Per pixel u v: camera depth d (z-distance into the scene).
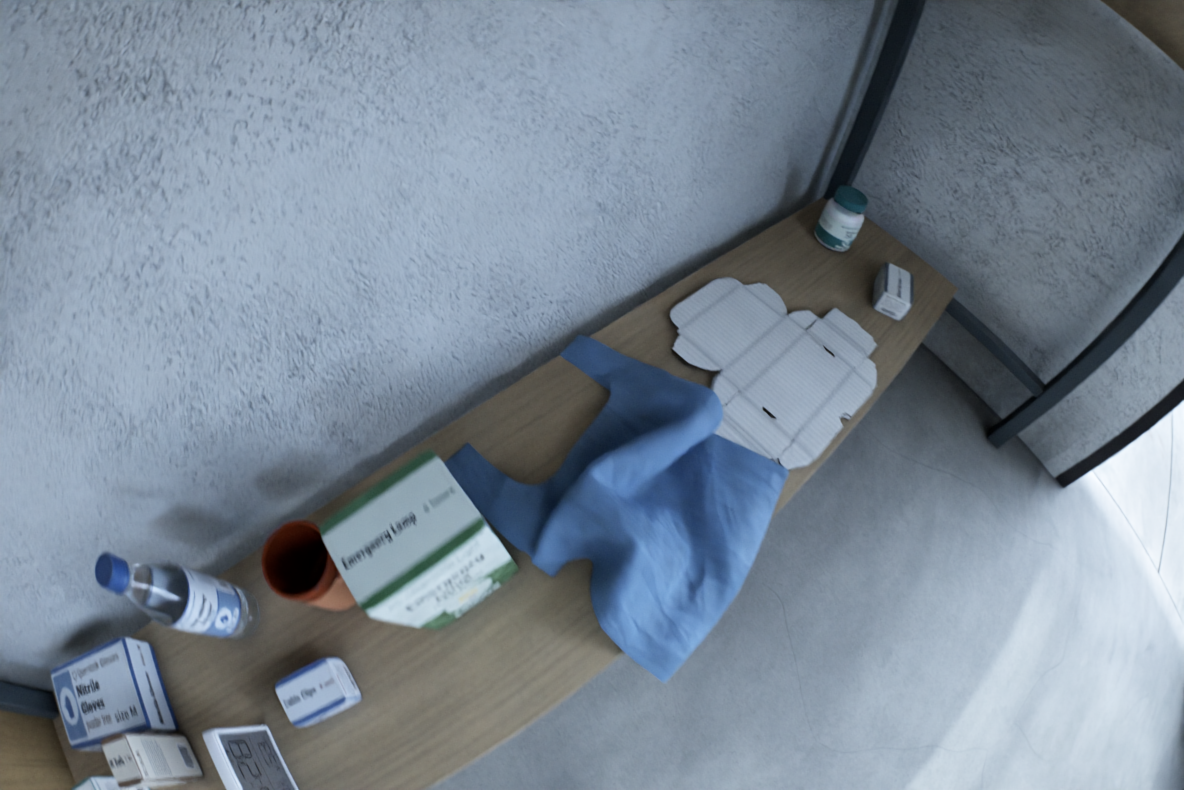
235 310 0.306
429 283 0.437
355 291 0.382
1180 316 0.366
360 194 0.322
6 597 0.189
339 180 0.302
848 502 0.717
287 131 0.249
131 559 0.348
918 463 0.757
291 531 0.390
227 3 0.161
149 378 0.276
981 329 0.710
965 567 0.642
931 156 0.691
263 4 0.178
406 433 0.578
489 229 0.440
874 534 0.684
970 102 0.569
